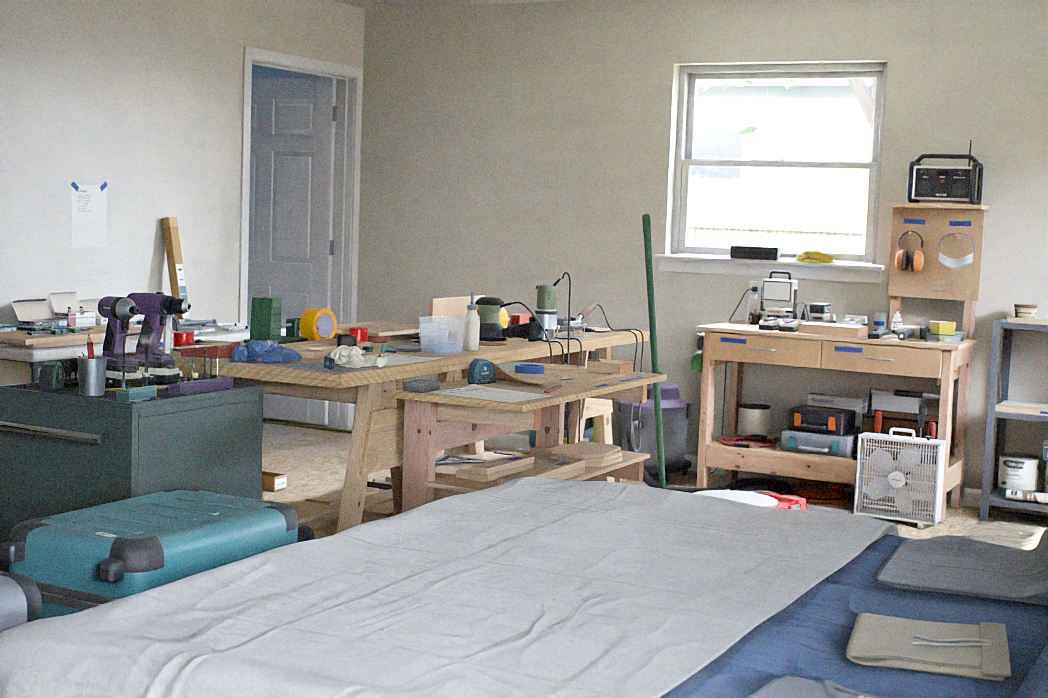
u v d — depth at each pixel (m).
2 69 5.986
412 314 8.230
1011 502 6.408
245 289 7.473
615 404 7.664
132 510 2.862
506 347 4.779
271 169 8.463
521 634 2.168
